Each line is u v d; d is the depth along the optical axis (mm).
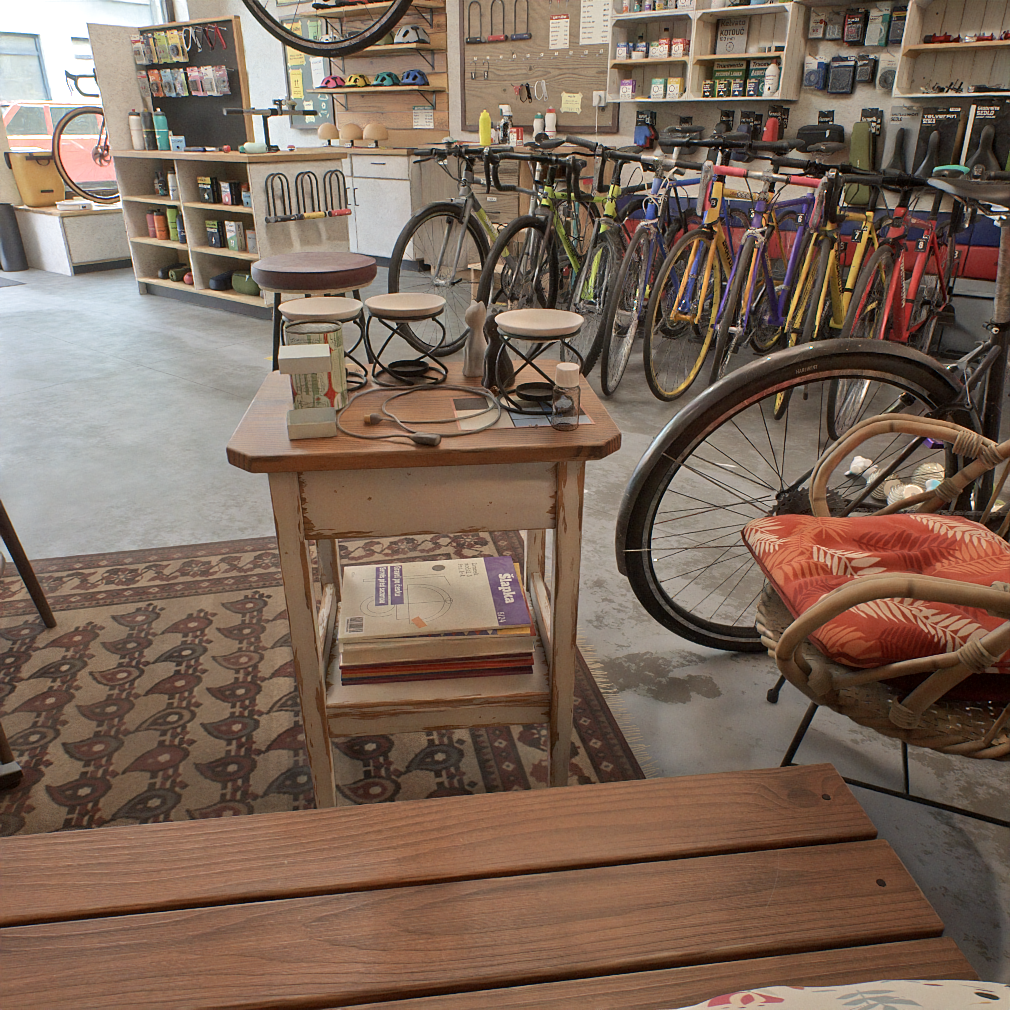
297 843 740
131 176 5073
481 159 3607
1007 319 1344
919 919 669
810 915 673
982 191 1177
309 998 609
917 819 1312
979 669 915
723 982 620
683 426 1362
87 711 1544
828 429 2694
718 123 4654
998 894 1185
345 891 702
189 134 4922
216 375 3618
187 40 4635
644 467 1408
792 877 707
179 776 1390
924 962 635
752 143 2900
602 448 979
